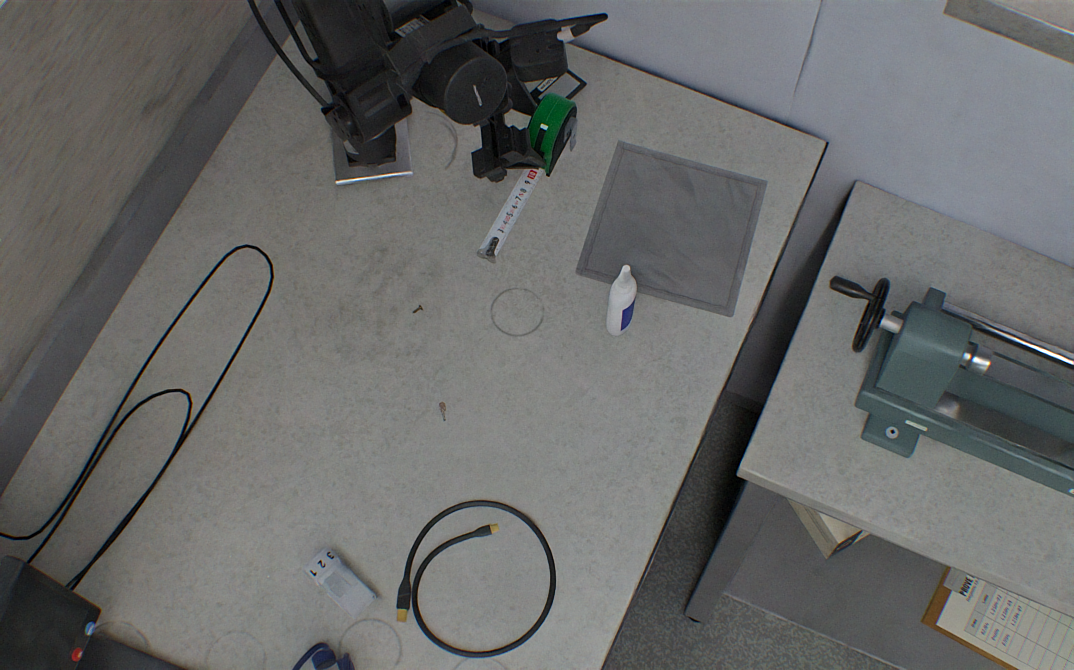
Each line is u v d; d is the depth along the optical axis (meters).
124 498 1.382
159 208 1.474
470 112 1.140
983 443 1.434
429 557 1.353
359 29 1.370
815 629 2.017
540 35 1.193
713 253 1.500
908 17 1.352
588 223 1.515
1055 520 1.461
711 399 1.431
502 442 1.410
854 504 1.468
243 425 1.415
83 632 1.071
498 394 1.432
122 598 1.339
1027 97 1.375
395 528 1.372
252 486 1.389
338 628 1.330
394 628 1.331
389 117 1.426
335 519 1.375
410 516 1.377
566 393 1.433
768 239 1.509
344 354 1.449
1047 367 1.535
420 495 1.386
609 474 1.397
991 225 1.596
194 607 1.337
